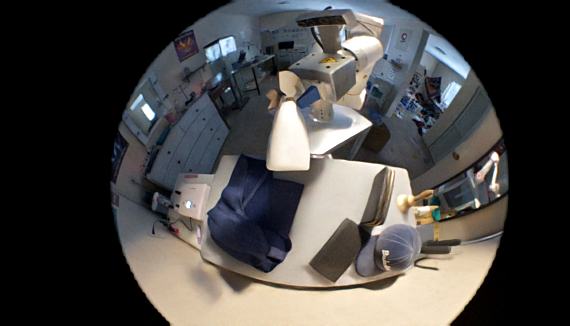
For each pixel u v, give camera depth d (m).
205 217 0.349
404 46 0.572
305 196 0.398
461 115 0.593
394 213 0.378
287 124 0.110
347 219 0.353
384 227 0.359
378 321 0.106
